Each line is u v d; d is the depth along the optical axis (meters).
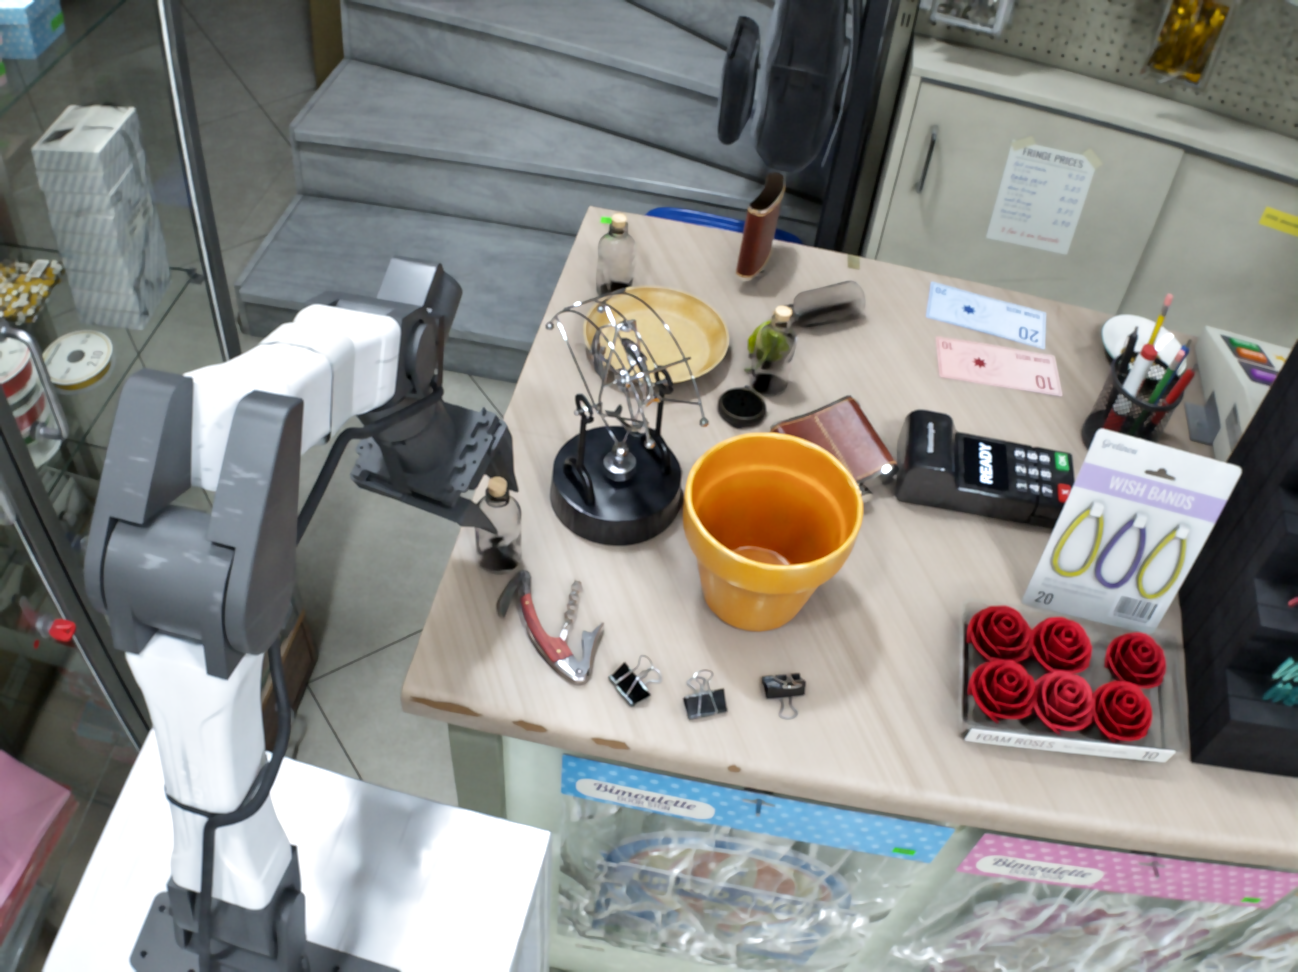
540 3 2.465
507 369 2.415
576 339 1.225
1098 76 1.816
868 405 1.197
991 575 1.068
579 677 0.955
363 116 2.474
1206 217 1.862
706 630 1.006
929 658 1.004
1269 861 0.909
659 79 2.321
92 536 0.527
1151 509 0.949
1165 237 1.916
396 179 2.511
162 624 0.538
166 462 0.540
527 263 2.470
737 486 1.006
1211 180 1.805
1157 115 1.765
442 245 2.491
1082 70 1.815
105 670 1.204
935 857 1.076
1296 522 0.860
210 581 0.523
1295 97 1.735
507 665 0.969
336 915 0.808
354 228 2.512
